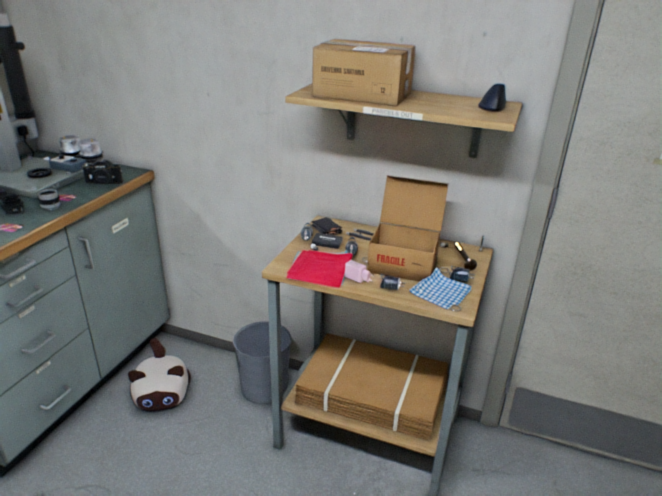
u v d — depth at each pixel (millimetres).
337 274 1691
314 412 1993
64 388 2071
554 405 2104
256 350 2426
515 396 2149
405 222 1782
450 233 1930
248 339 2379
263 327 2384
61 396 2013
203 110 2059
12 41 1871
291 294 2319
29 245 1761
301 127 1947
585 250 1788
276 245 2228
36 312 1871
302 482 1989
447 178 1842
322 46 1566
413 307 1574
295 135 1970
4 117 2066
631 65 1508
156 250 2438
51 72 2231
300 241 1897
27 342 1860
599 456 2134
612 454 2114
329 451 2115
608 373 1961
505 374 2104
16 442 1904
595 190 1691
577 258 1809
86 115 2269
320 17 1747
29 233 1759
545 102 1628
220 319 2541
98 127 2276
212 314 2545
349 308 2243
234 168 2129
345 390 1977
